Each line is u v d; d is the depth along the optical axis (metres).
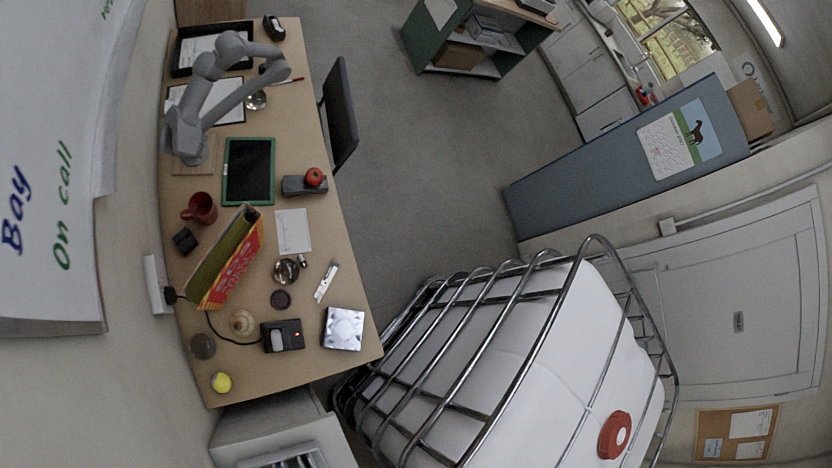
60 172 0.236
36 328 0.137
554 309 0.771
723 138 0.944
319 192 1.007
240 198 0.908
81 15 0.213
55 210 0.221
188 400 0.588
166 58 0.882
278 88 1.071
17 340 0.103
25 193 0.151
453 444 0.672
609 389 0.848
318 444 0.679
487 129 2.572
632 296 1.509
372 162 2.011
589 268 0.963
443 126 2.361
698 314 1.129
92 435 0.171
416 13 2.199
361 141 2.017
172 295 0.625
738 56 1.623
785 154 0.623
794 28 0.444
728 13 1.502
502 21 2.252
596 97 2.963
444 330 1.255
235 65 0.980
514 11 1.780
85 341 0.248
